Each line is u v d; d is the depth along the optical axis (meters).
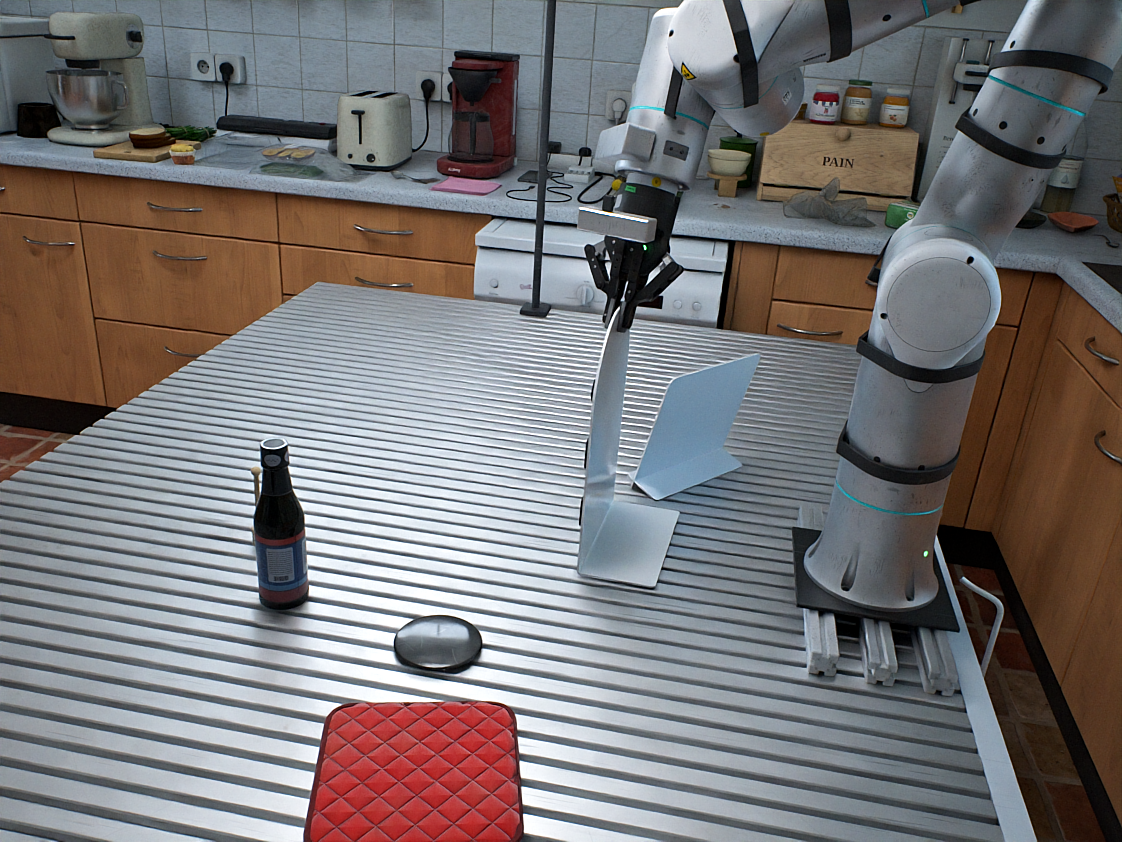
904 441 1.042
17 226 2.743
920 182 2.671
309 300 2.140
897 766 0.935
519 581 1.184
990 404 2.430
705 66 0.956
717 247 2.318
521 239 2.278
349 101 2.599
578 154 2.892
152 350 2.827
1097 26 0.907
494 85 2.705
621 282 1.183
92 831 0.807
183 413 1.564
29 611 1.070
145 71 2.924
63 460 1.394
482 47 2.877
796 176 2.585
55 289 2.804
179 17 3.009
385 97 2.647
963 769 0.942
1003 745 0.976
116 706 0.953
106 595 1.106
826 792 0.908
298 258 2.621
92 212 2.681
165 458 1.419
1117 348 1.929
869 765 0.934
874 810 0.882
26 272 2.799
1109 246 2.370
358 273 2.606
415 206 2.465
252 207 2.586
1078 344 2.137
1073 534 2.023
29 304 2.842
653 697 1.004
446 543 1.253
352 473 1.416
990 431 2.467
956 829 0.867
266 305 2.697
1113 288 1.995
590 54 2.828
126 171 2.573
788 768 0.923
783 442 1.607
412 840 0.806
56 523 1.239
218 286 2.701
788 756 0.939
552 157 2.876
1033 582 2.214
